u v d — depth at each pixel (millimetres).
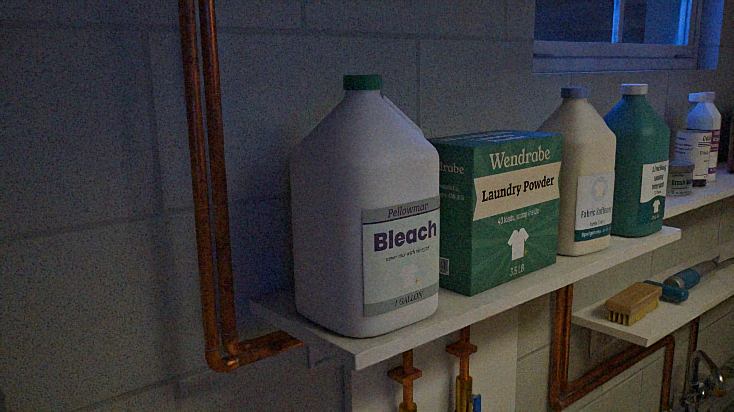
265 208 785
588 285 1346
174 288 722
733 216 1840
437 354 1019
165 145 688
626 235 1035
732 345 2013
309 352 861
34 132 602
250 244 779
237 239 766
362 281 644
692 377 1686
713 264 1505
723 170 1563
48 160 614
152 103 672
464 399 1029
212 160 697
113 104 646
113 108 646
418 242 676
